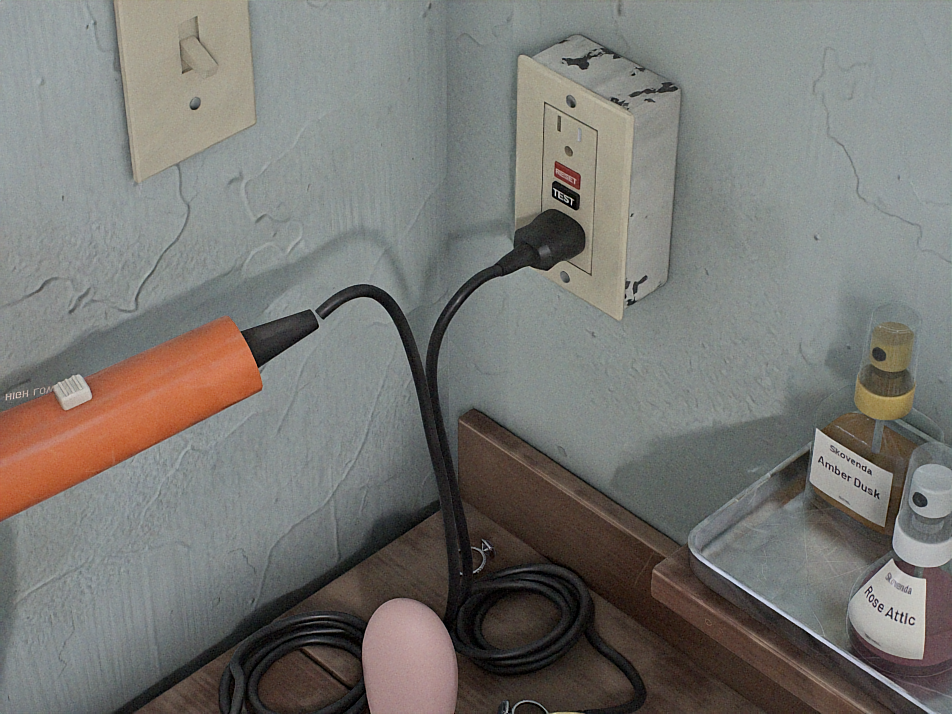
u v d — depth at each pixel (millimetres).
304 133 1068
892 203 939
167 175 1015
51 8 921
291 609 1201
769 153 979
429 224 1171
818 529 955
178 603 1168
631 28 1008
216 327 928
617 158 996
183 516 1138
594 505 1177
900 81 905
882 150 929
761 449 1076
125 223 1010
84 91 955
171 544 1141
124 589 1131
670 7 983
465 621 1181
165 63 973
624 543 1167
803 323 1013
